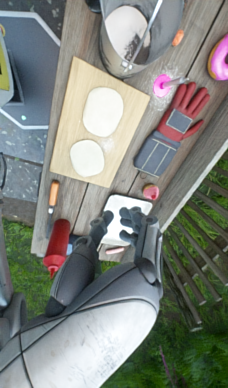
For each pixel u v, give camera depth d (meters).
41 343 0.072
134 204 0.631
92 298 0.084
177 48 0.373
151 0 0.280
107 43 0.266
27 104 0.834
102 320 0.077
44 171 0.506
